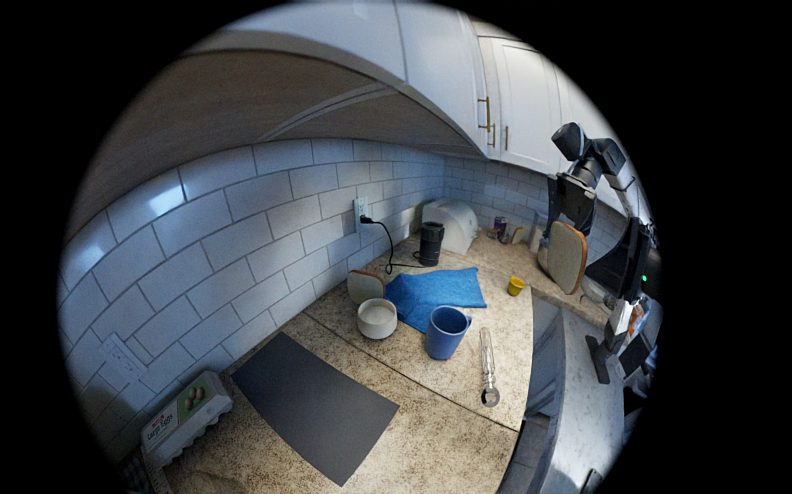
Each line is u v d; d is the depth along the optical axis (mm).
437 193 1066
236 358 411
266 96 91
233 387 355
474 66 199
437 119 201
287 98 108
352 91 115
